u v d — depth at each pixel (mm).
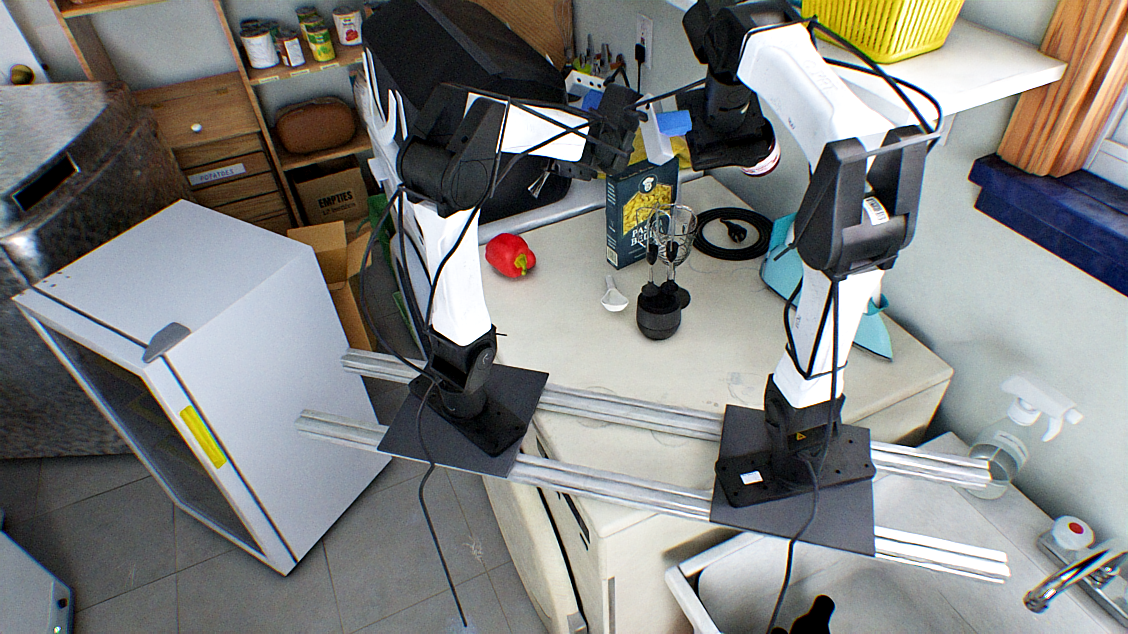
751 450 930
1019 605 999
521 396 1022
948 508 1071
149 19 2548
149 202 2091
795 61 664
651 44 1650
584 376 1095
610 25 1811
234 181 2685
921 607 1194
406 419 1001
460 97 772
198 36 2647
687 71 1551
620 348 1138
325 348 1761
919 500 1118
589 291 1250
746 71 714
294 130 2658
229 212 2749
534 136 837
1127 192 840
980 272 1018
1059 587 798
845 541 825
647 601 1098
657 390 1066
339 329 1785
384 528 2019
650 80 1715
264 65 2519
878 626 1215
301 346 1685
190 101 2631
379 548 1972
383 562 1939
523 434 966
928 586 1163
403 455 957
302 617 1834
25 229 1687
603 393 1026
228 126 2567
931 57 826
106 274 1573
